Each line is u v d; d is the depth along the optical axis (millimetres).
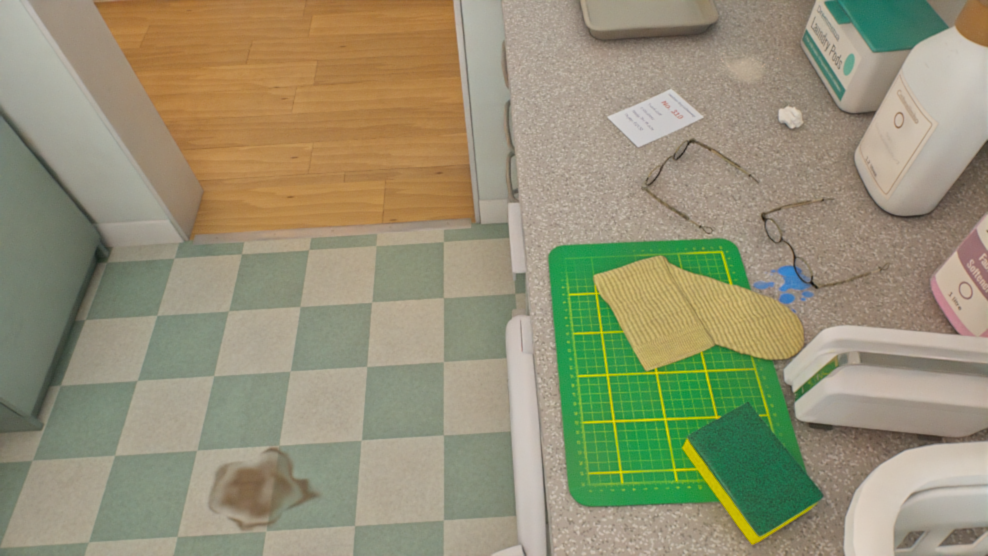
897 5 848
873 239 761
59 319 1696
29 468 1580
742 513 556
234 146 2219
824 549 567
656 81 940
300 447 1587
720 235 772
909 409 562
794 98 909
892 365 523
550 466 618
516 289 1836
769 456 580
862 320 699
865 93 856
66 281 1732
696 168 837
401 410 1634
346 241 1959
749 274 738
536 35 1015
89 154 1687
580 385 663
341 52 2506
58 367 1741
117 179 1764
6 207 1536
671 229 780
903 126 723
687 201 805
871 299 713
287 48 2533
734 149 855
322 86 2390
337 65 2460
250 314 1818
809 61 955
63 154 1683
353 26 2603
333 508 1499
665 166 841
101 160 1706
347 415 1631
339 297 1841
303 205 2050
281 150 2200
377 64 2455
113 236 1941
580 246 767
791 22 1011
